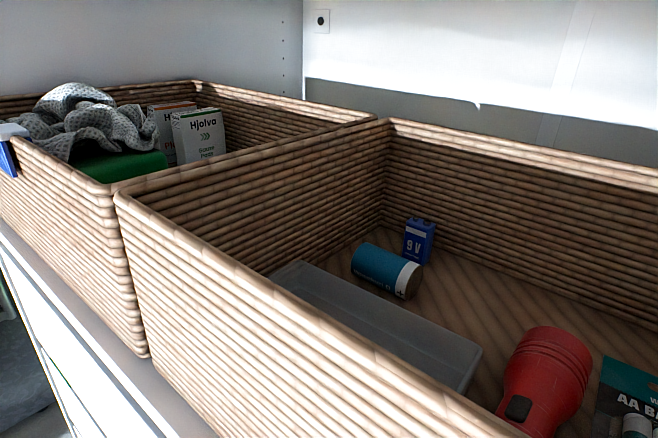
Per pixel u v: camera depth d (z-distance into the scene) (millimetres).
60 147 371
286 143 322
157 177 241
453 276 384
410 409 111
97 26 500
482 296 357
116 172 409
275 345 150
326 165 354
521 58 546
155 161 440
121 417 332
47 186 282
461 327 318
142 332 271
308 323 129
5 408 1287
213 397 215
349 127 367
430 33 615
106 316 301
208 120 542
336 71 754
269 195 309
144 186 225
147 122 446
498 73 571
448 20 591
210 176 259
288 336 142
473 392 262
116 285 256
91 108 426
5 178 369
